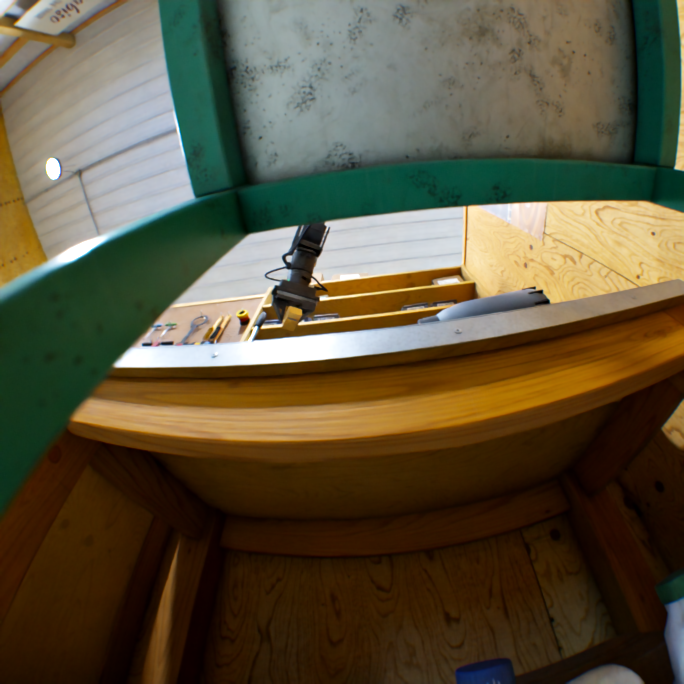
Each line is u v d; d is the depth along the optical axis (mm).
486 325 291
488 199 160
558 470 487
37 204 2681
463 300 1237
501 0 121
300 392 265
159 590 361
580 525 390
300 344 305
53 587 163
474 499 511
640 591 196
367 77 151
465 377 254
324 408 244
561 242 744
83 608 187
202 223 117
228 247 142
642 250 439
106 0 1502
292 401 254
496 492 503
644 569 226
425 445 218
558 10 119
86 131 2345
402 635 309
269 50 140
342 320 1055
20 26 967
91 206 2816
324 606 376
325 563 468
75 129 2307
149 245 80
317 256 691
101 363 55
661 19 86
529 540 432
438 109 161
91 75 2027
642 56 118
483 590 362
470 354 282
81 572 230
